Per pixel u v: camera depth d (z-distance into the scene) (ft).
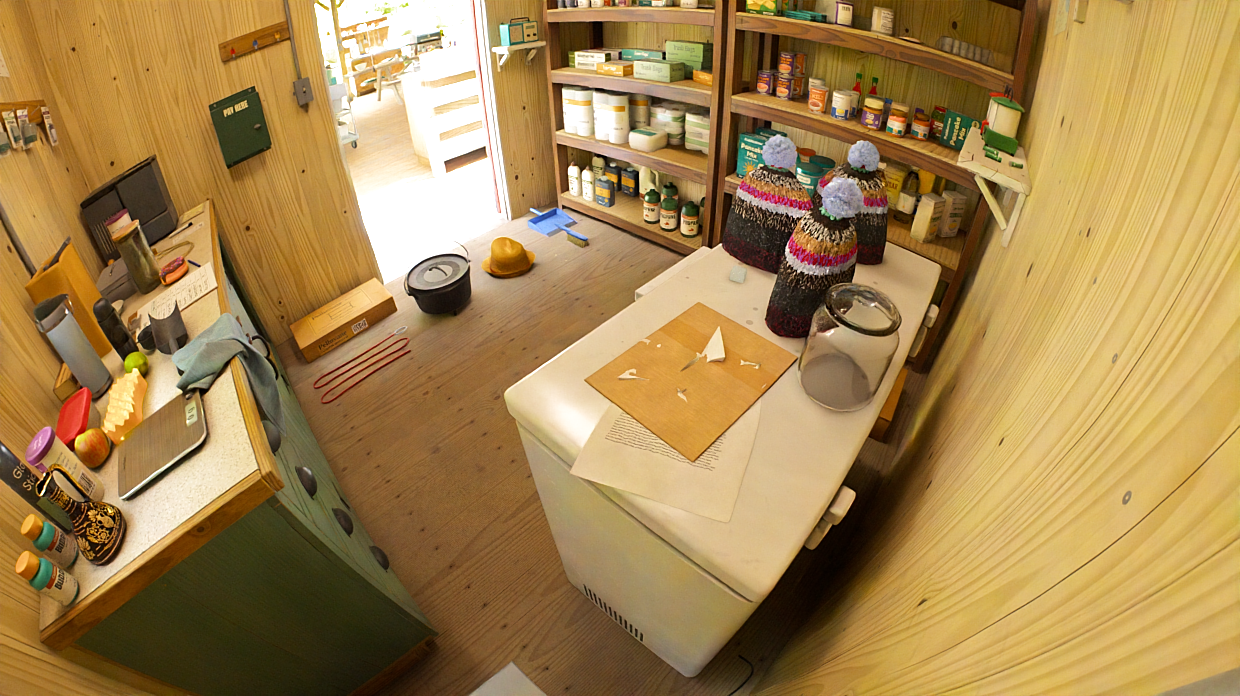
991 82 3.539
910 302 2.823
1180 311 0.416
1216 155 0.325
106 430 1.524
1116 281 0.748
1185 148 0.436
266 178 5.556
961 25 4.285
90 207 2.868
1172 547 0.258
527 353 6.614
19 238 1.487
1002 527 0.913
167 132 3.946
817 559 4.119
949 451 2.136
